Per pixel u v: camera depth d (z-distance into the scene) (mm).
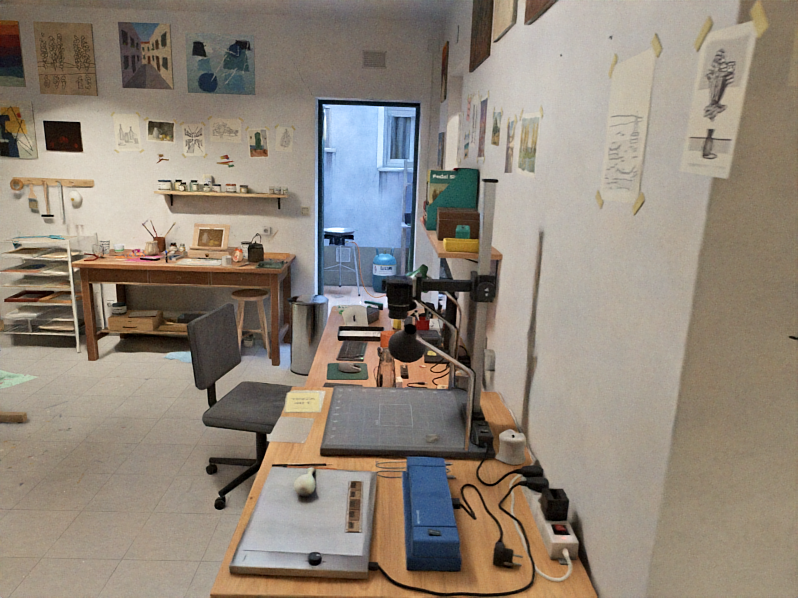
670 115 919
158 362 4694
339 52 4772
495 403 1980
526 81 1881
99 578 2342
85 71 4767
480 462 1595
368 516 1306
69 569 2386
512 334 1974
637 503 995
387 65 4800
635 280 1028
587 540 1223
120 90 4822
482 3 2705
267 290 5232
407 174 7262
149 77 4784
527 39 1884
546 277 1586
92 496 2884
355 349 2815
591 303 1241
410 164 7150
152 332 4791
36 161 4948
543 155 1652
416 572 1168
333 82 4826
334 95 4850
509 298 2037
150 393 4103
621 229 1095
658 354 936
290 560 1157
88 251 5132
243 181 5006
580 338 1302
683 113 879
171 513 2772
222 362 2958
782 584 950
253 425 2727
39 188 5000
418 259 5181
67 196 5019
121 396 4038
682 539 929
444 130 4489
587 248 1275
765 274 829
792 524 924
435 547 1151
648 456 960
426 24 4730
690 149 853
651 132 983
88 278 4523
